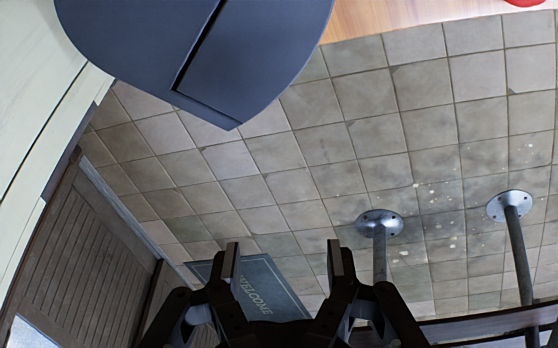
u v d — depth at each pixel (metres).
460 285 2.488
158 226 2.378
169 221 2.334
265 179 2.031
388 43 1.489
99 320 2.055
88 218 2.120
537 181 1.847
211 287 0.247
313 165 1.937
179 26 0.224
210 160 1.983
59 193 1.865
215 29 0.224
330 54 1.549
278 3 0.210
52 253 1.852
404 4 0.443
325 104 1.704
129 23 0.225
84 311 1.975
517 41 1.399
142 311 2.378
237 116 0.263
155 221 2.349
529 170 1.809
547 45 1.383
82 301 1.977
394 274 2.460
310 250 2.375
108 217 2.248
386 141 1.797
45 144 0.554
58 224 1.922
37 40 0.548
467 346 1.675
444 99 1.620
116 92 1.763
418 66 1.537
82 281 2.004
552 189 1.870
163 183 2.126
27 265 1.623
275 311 2.894
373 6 0.450
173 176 2.083
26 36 0.528
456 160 1.823
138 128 1.893
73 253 1.982
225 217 2.255
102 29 0.228
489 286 2.476
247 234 2.334
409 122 1.716
